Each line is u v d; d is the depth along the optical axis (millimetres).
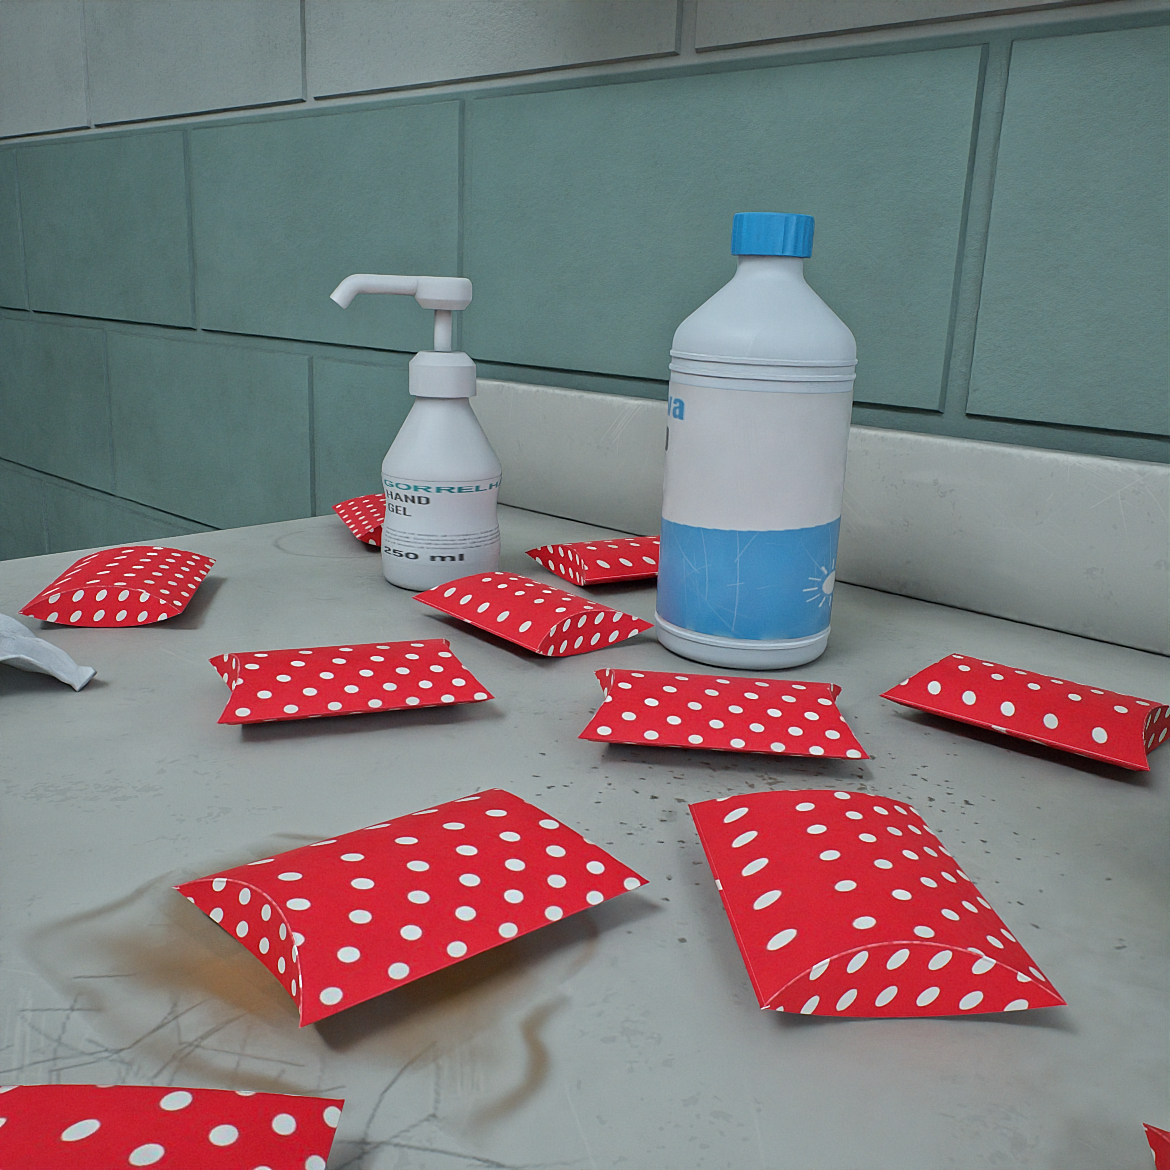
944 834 354
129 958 271
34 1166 183
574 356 795
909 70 600
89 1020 249
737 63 674
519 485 824
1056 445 585
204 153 1067
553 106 770
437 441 583
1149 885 328
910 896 277
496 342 845
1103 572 556
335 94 924
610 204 751
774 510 475
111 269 1226
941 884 288
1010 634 570
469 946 262
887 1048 252
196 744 396
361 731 414
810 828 309
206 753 389
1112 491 547
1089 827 363
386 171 896
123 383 1251
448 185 852
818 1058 247
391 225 903
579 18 743
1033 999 255
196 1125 194
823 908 271
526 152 793
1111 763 398
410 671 427
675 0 691
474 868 283
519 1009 260
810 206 653
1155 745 426
